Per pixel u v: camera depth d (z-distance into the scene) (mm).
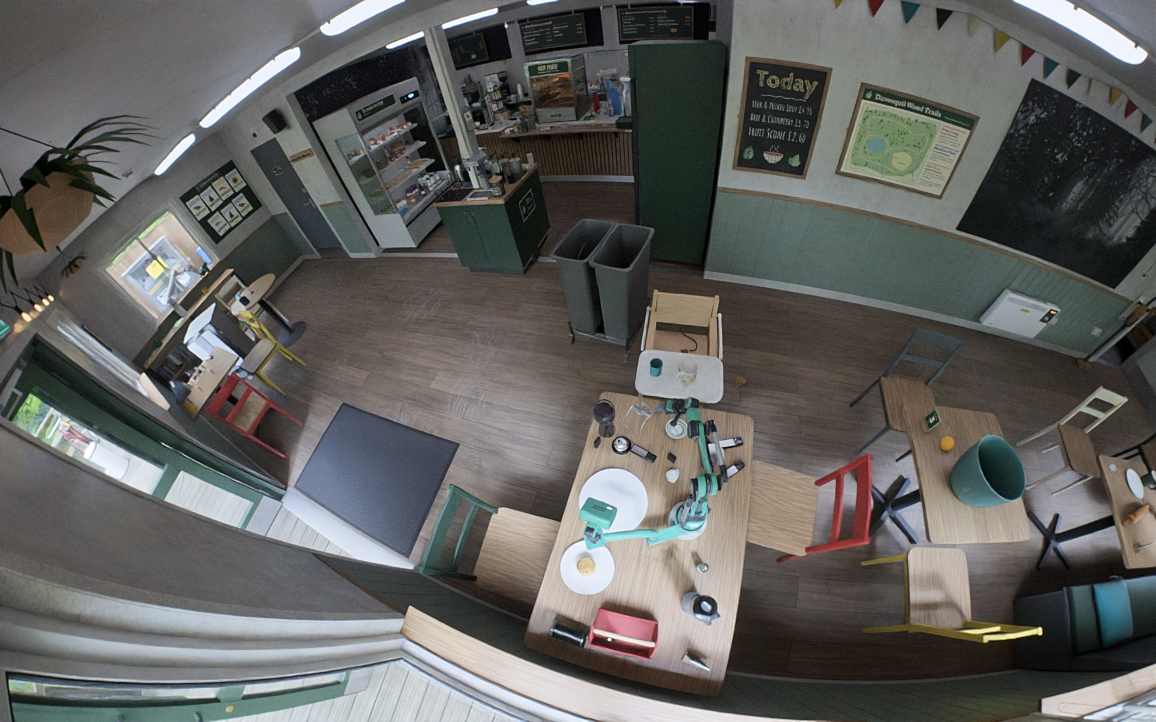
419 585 1425
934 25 913
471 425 2414
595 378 2533
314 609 612
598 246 2086
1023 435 1562
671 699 810
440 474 2196
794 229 2358
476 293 3342
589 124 3924
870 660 1130
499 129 4283
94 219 1613
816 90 1524
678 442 1381
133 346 2365
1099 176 785
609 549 1157
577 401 2432
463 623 1092
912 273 2182
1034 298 1660
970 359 2077
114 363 1746
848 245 2267
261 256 3981
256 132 2763
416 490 2134
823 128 1698
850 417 2028
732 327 2661
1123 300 1093
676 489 1262
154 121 785
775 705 795
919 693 758
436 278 3623
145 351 2522
